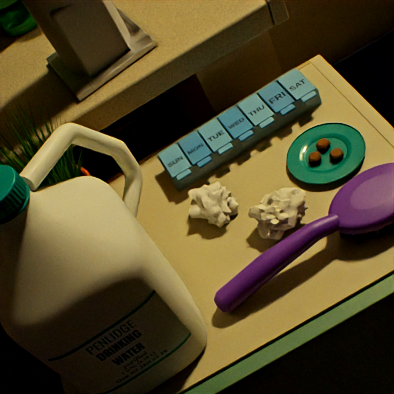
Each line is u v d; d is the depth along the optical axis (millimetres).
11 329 508
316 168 697
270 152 742
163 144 1824
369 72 1462
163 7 809
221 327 641
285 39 1386
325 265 634
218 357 624
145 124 1925
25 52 879
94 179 562
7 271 496
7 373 1794
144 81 751
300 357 617
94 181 557
